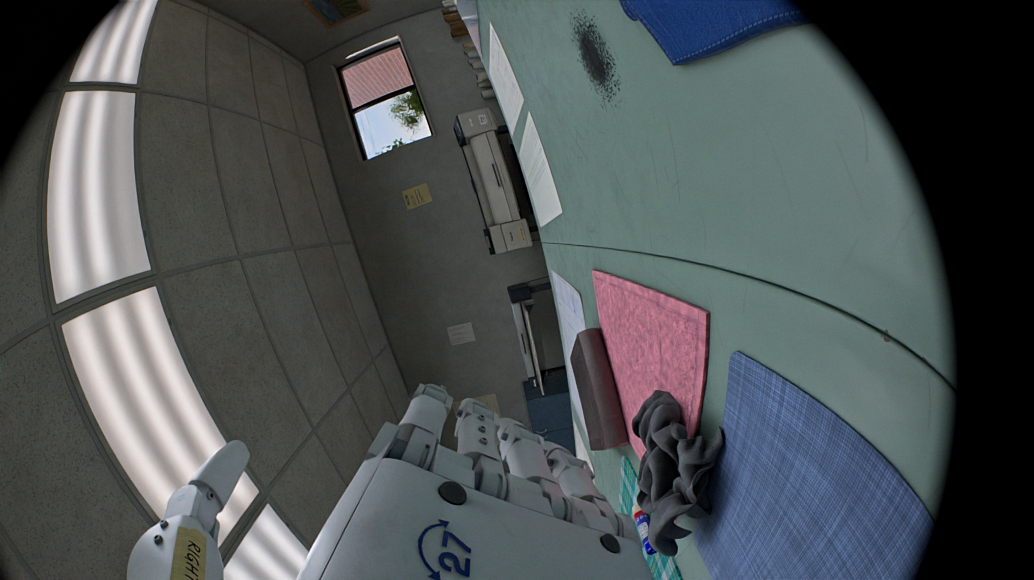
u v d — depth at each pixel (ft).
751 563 0.383
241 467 0.282
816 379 0.242
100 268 1.854
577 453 3.460
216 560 0.165
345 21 5.075
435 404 0.342
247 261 4.934
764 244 0.304
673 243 0.617
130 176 2.014
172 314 3.186
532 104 1.268
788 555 0.264
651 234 0.717
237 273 4.656
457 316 10.746
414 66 6.894
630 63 0.389
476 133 6.457
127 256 2.296
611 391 1.404
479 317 10.681
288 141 6.303
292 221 6.521
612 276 1.128
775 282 0.306
